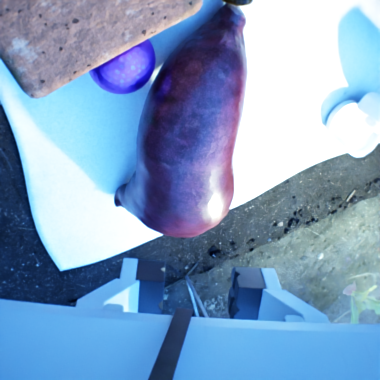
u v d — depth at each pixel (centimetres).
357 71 44.2
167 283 53.0
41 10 24.6
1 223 40.2
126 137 39.5
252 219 51.4
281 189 50.5
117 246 46.3
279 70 41.0
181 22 35.2
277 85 41.9
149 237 47.1
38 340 12.2
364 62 43.8
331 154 49.6
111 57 28.1
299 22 38.8
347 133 48.1
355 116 47.3
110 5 25.9
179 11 27.5
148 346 12.5
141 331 13.0
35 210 40.4
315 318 15.7
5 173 37.6
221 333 13.3
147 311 17.6
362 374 12.1
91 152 39.1
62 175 39.4
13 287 45.0
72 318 13.2
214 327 13.5
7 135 35.8
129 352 12.2
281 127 44.9
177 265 51.7
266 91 41.8
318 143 47.9
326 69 42.7
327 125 45.9
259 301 17.6
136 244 47.1
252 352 12.7
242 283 17.6
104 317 13.4
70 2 24.9
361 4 39.8
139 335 12.9
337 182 53.2
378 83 46.1
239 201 48.7
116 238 45.6
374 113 42.6
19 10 24.2
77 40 26.4
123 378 11.4
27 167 37.8
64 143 37.7
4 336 12.2
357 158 52.0
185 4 27.4
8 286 44.7
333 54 42.0
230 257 53.6
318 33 40.1
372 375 12.1
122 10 26.3
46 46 25.9
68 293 48.1
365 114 43.5
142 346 12.5
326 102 45.1
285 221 53.7
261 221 52.1
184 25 35.5
